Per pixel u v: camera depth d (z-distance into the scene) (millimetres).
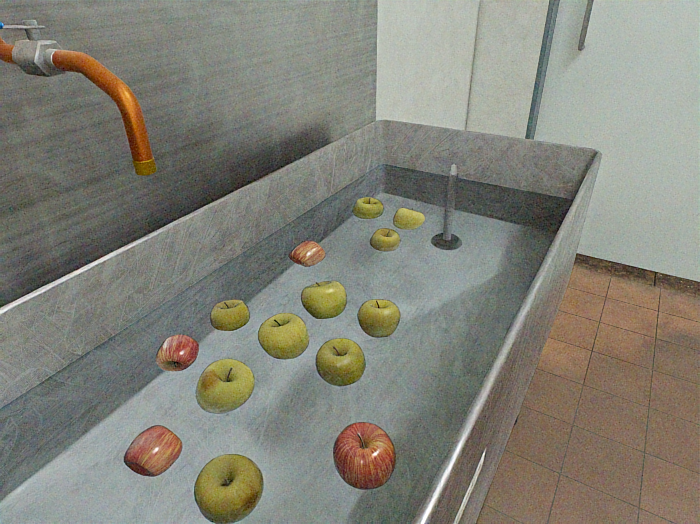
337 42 1225
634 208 2174
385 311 777
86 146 736
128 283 759
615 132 2077
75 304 691
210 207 870
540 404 1596
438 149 1302
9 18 609
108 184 784
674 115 1941
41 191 697
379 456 553
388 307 788
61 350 690
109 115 755
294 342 740
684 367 1733
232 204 917
